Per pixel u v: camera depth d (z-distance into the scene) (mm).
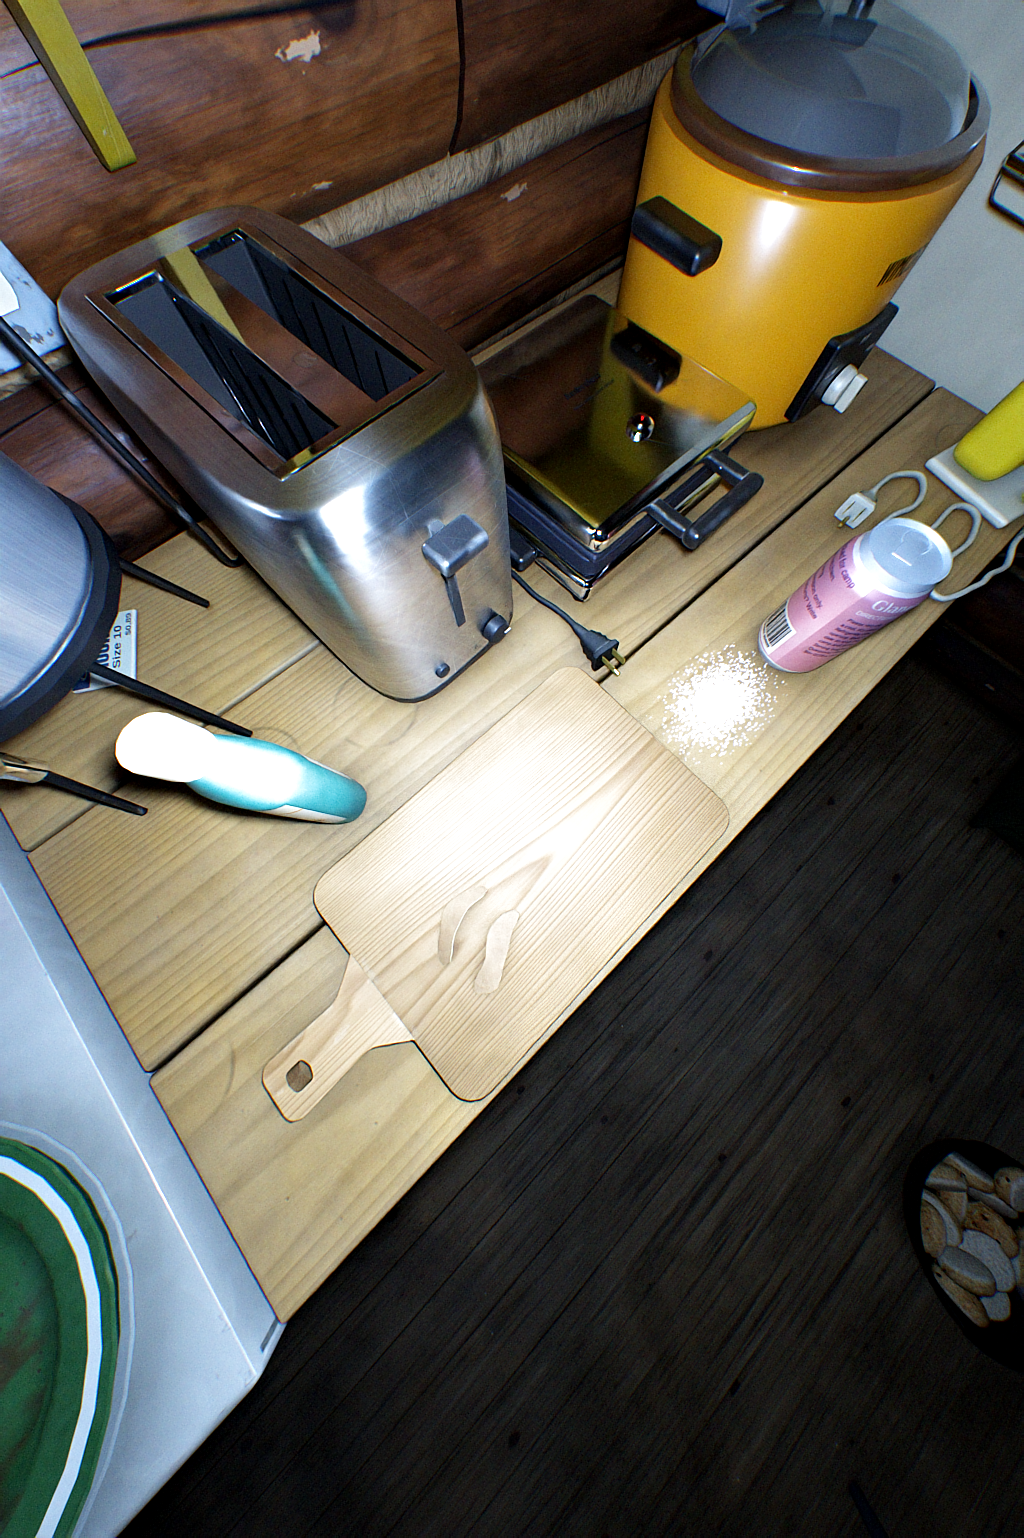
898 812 1239
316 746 338
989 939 1141
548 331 336
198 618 371
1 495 183
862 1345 906
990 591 1130
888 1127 1018
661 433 306
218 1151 262
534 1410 873
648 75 431
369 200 362
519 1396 879
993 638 1189
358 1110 269
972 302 425
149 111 245
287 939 297
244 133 273
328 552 183
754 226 287
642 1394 882
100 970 290
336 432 179
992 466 389
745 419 317
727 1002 1092
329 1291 924
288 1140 264
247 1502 833
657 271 344
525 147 406
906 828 1226
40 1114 262
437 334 199
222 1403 226
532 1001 272
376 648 254
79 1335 211
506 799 309
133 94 238
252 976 290
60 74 204
